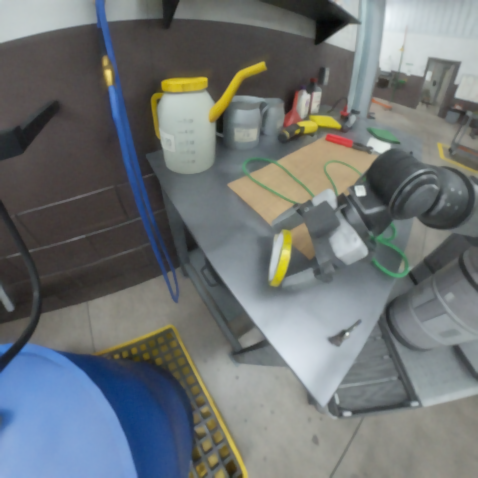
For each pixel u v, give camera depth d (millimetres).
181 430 183
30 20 301
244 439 258
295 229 319
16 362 136
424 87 5563
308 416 286
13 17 275
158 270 948
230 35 600
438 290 264
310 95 878
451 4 2415
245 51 658
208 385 443
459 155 1683
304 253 268
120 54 460
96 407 115
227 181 479
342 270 223
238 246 303
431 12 2981
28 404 95
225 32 586
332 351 124
